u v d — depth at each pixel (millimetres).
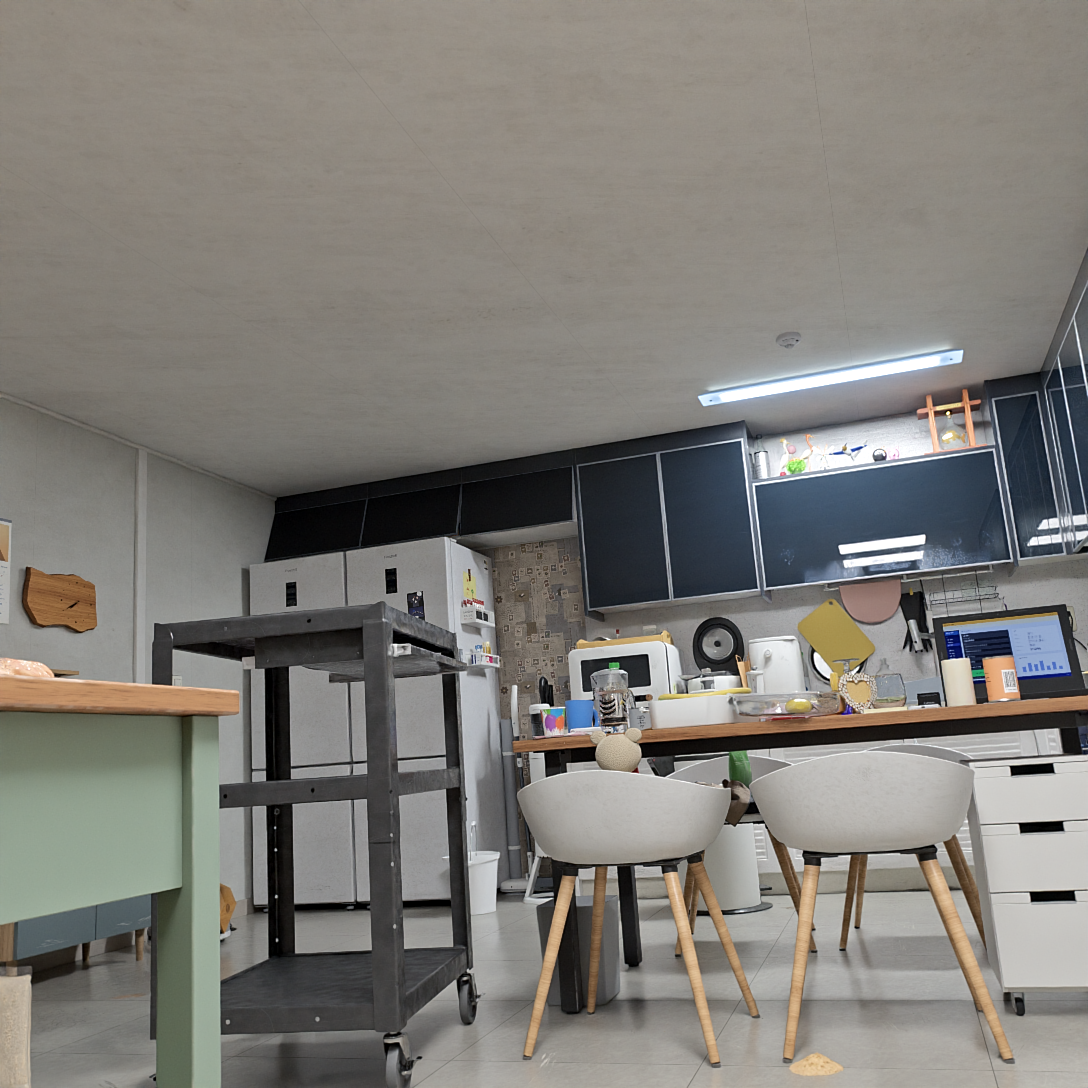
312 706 5587
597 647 5335
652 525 5518
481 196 3141
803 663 5480
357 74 2556
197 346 4064
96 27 2337
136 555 5043
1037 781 2525
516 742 2933
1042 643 2908
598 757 2614
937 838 2322
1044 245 3724
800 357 4634
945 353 4678
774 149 3005
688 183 3152
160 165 2870
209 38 2396
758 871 4824
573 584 5962
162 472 5332
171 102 2610
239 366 4288
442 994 3197
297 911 5478
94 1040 2922
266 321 3888
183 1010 776
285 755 3027
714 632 5569
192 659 5366
